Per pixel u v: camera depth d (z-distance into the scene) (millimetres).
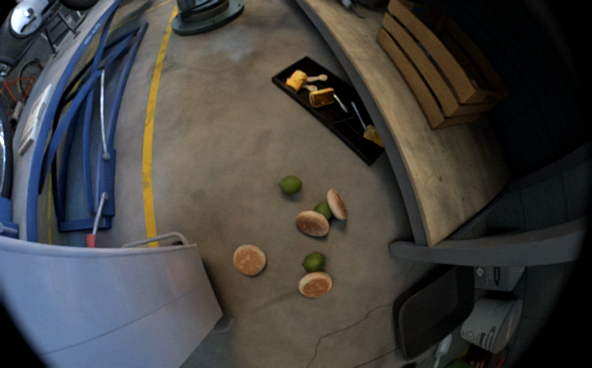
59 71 360
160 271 291
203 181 672
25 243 52
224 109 774
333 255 583
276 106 775
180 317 264
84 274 122
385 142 525
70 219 591
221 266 572
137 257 247
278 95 794
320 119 734
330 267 569
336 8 679
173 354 176
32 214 201
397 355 405
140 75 887
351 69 595
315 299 531
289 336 480
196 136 734
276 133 733
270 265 575
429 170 422
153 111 786
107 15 561
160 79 860
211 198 652
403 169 463
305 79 769
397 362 389
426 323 445
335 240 600
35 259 58
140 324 164
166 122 762
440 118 407
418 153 438
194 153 710
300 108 770
